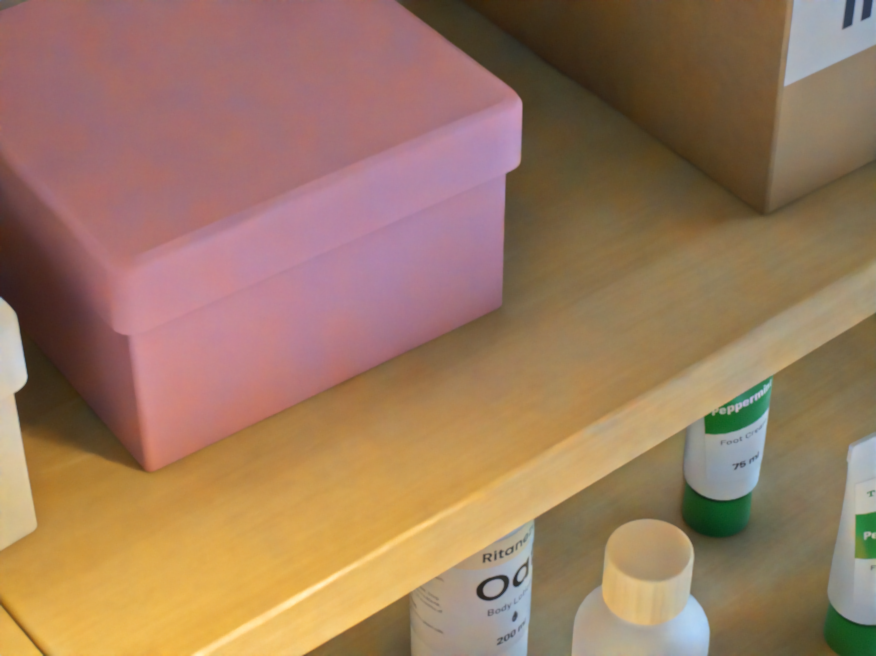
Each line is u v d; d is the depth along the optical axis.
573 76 0.658
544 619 0.885
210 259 0.493
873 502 0.808
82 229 0.490
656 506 0.936
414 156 0.516
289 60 0.543
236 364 0.524
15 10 0.563
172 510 0.517
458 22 0.686
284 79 0.537
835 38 0.580
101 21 0.558
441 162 0.523
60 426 0.540
